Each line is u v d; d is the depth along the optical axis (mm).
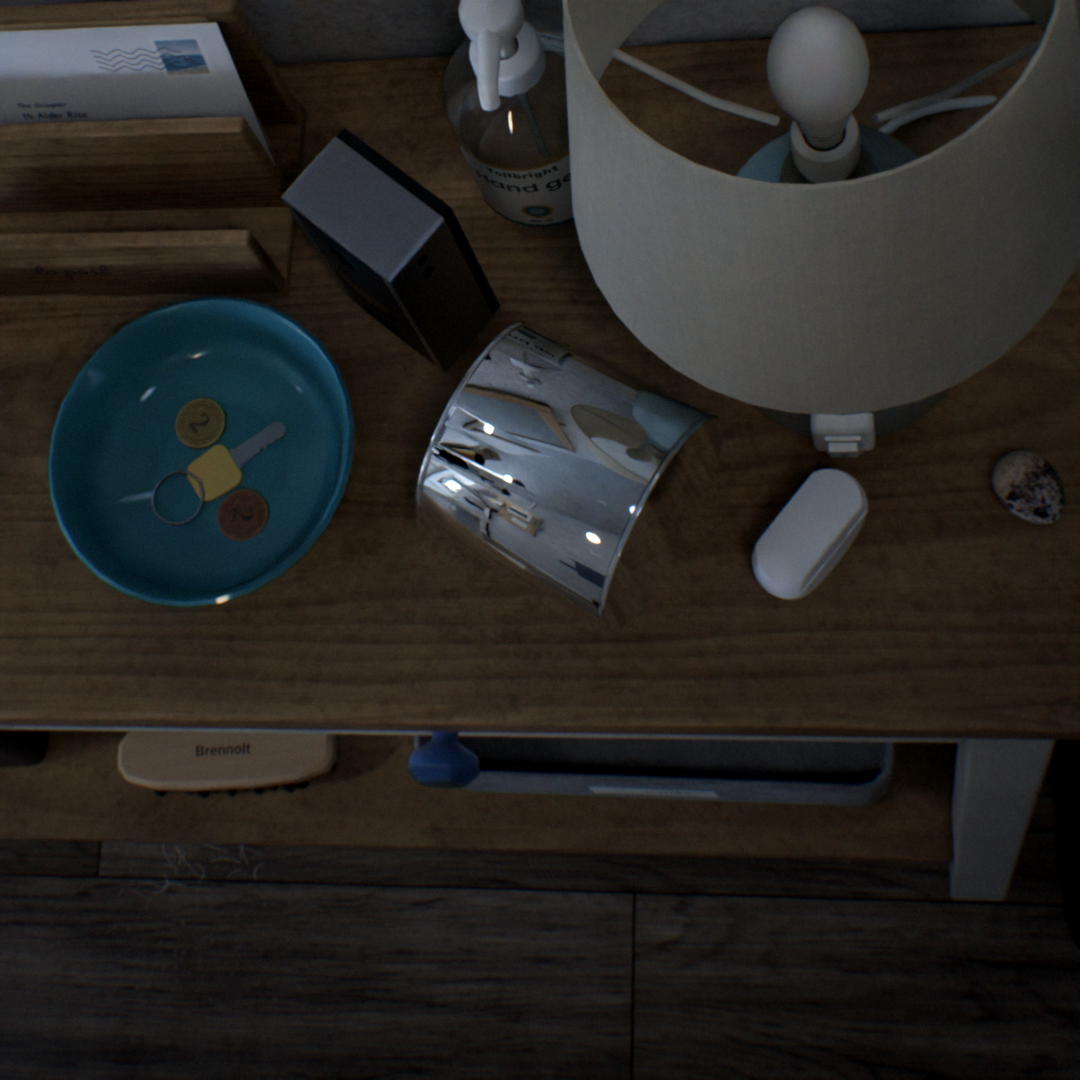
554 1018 1643
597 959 1653
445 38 1055
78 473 988
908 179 643
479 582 958
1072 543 911
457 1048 1649
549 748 1518
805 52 713
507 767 1519
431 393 997
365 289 945
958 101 993
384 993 1676
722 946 1638
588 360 904
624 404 880
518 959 1665
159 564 977
